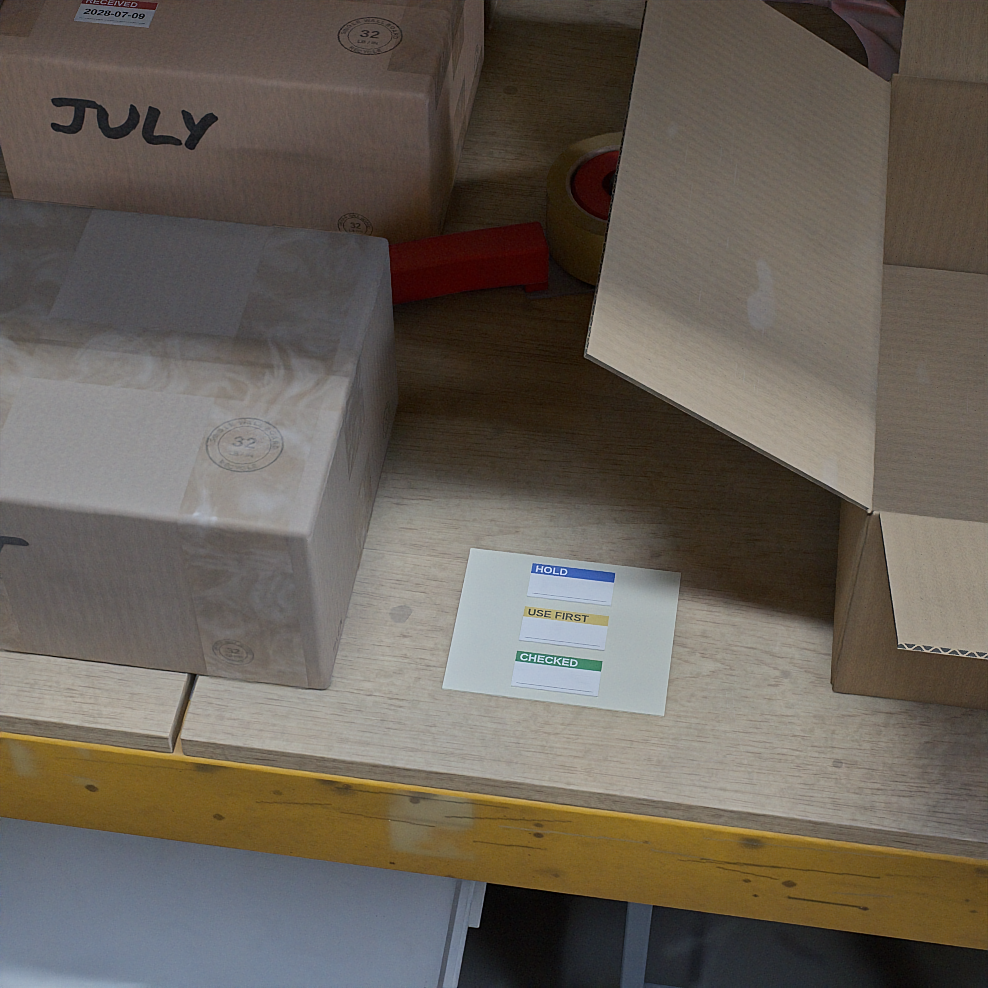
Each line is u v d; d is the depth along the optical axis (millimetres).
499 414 1322
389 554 1249
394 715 1174
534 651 1200
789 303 1110
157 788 1210
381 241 1209
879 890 1171
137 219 1223
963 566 982
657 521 1263
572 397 1330
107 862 1658
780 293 1110
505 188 1460
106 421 1120
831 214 1173
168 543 1095
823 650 1200
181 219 1223
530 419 1318
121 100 1337
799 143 1192
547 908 2004
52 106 1350
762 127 1180
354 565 1222
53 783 1225
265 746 1161
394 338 1275
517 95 1526
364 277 1190
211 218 1408
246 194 1385
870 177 1213
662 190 1100
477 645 1203
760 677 1188
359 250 1205
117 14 1348
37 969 1598
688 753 1155
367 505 1245
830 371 1099
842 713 1172
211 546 1091
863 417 1094
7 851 1665
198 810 1223
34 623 1176
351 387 1145
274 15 1349
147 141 1361
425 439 1308
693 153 1131
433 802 1173
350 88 1301
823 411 1078
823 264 1144
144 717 1174
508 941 1981
